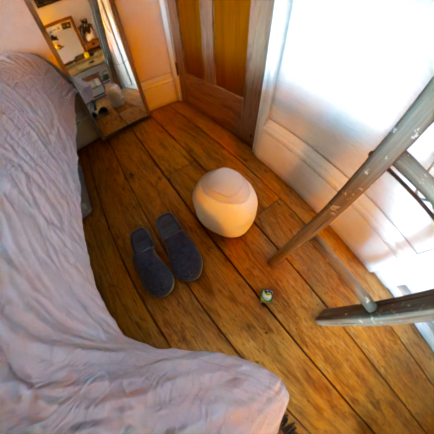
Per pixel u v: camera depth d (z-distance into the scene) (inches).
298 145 22.08
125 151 33.42
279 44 13.71
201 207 18.04
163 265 20.92
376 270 19.93
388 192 14.58
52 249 7.40
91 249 23.48
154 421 3.39
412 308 7.50
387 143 5.69
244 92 24.32
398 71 7.63
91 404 3.09
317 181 22.52
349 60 10.22
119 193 28.21
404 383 12.85
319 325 18.61
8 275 3.93
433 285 13.62
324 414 12.94
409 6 4.17
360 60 9.48
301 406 13.86
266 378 6.52
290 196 27.51
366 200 17.46
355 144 15.33
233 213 16.73
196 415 3.96
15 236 4.93
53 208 8.74
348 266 21.97
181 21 22.12
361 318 11.78
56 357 3.88
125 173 30.37
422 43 5.09
